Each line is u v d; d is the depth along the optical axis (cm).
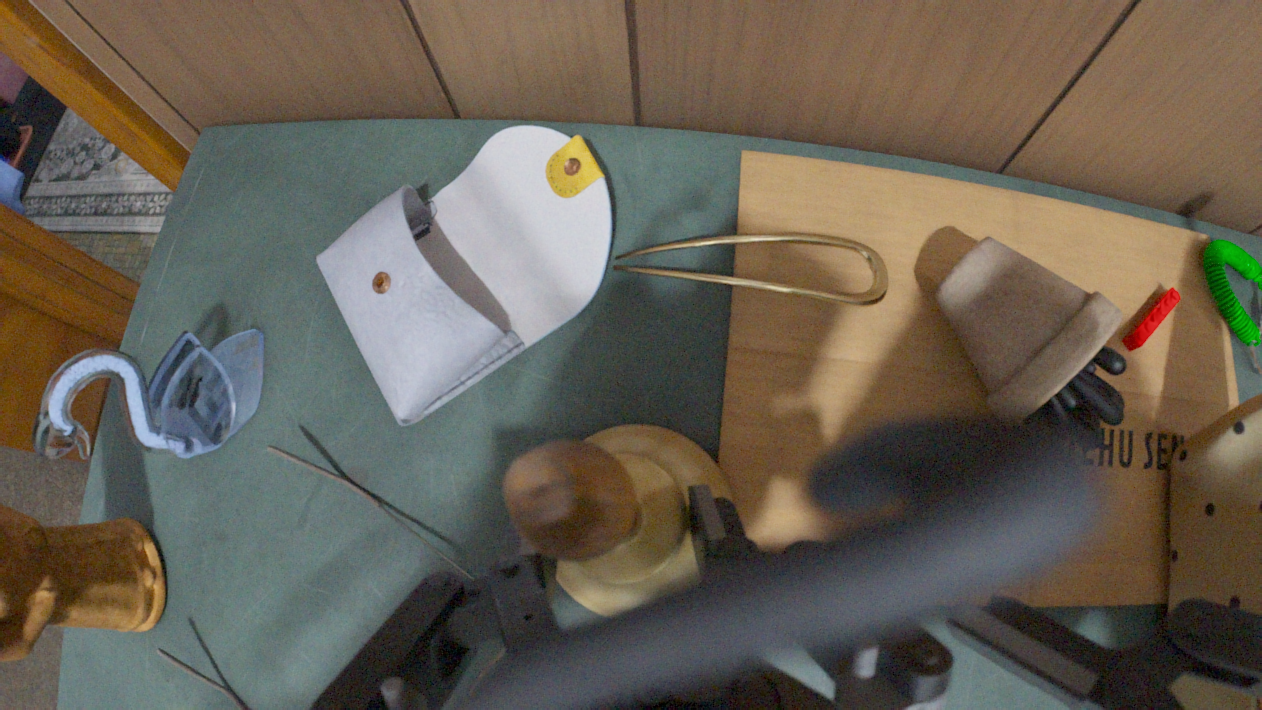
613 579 19.3
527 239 28.6
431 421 26.9
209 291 29.7
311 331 28.6
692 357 27.1
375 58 27.5
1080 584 22.5
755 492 24.8
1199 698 17.1
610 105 29.9
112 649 24.2
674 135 30.5
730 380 26.3
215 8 23.7
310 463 25.2
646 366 27.1
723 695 10.0
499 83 29.0
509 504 9.9
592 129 30.9
